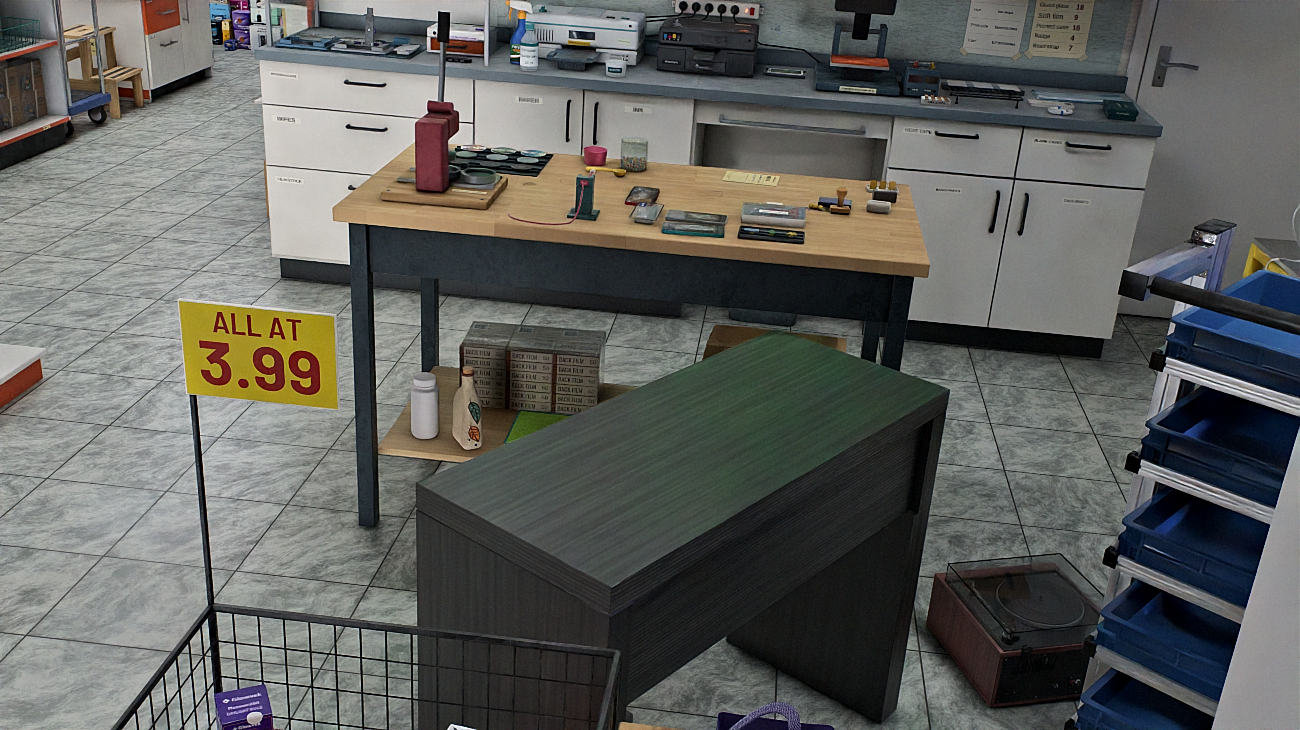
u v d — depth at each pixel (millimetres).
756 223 3108
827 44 4982
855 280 2992
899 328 3009
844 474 2314
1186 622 2360
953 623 2990
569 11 4864
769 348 2649
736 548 2087
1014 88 4753
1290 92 4870
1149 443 2114
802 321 4991
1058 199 4540
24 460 3608
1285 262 3639
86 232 5413
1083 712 2341
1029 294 4687
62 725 2623
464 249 3071
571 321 4837
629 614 1858
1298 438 863
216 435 3814
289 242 4934
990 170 4526
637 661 1955
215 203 5900
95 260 5111
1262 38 4806
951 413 4288
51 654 2829
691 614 2039
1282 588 863
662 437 2240
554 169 3461
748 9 4930
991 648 2827
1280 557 872
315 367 1606
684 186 3387
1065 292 4670
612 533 1933
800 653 2872
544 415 3571
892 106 4456
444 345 4547
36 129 6347
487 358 3546
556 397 3578
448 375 3785
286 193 4856
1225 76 4872
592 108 4597
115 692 2725
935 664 2993
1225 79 4877
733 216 3161
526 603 1936
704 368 2532
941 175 4552
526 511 1977
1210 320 2144
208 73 8376
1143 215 5110
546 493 2032
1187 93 4911
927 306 4748
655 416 2316
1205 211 5077
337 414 3991
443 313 4829
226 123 7285
